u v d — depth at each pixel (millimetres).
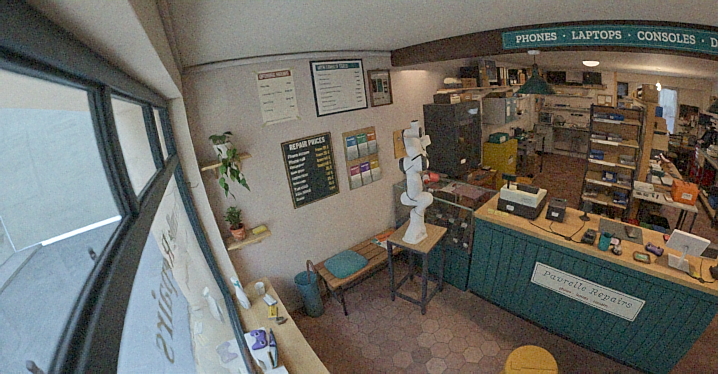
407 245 1913
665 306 625
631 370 744
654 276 723
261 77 1742
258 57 1695
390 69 2425
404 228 2163
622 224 1188
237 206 1815
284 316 1466
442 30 1543
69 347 92
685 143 2624
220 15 772
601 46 908
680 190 1147
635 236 1014
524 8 938
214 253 1569
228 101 1641
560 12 895
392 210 2797
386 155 2594
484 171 3251
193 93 1484
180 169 1316
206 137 1597
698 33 350
